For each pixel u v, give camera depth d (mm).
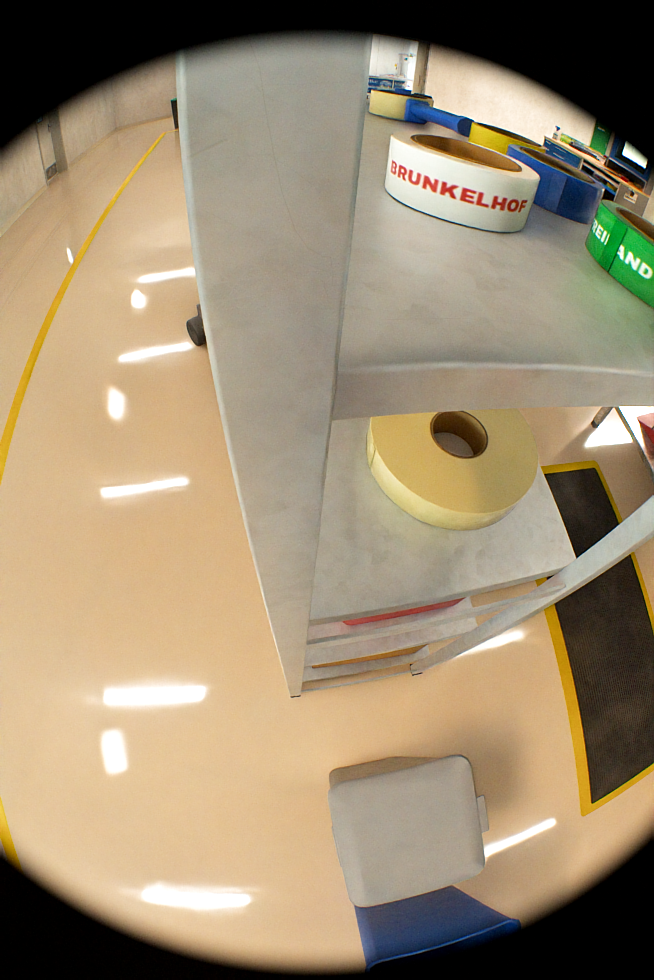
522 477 536
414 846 649
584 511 1628
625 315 203
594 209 266
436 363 161
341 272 83
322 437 135
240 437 128
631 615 1404
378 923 623
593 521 1607
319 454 143
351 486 574
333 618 498
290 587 261
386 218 226
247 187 62
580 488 1683
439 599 515
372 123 422
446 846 645
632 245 194
